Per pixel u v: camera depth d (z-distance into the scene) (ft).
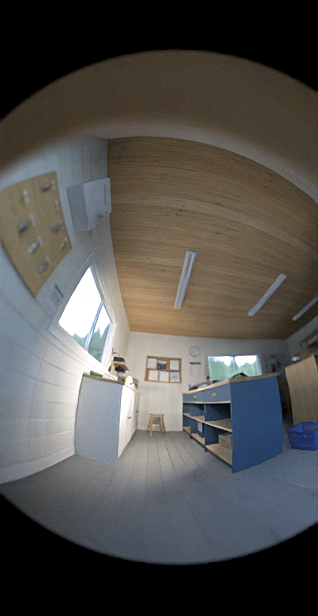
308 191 2.547
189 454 3.709
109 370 6.423
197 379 10.539
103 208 3.103
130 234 5.265
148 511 0.675
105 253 5.051
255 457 2.206
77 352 3.543
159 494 1.253
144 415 8.258
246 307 9.161
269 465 1.767
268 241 5.182
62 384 2.635
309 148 0.189
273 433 2.659
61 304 2.727
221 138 0.326
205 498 1.078
